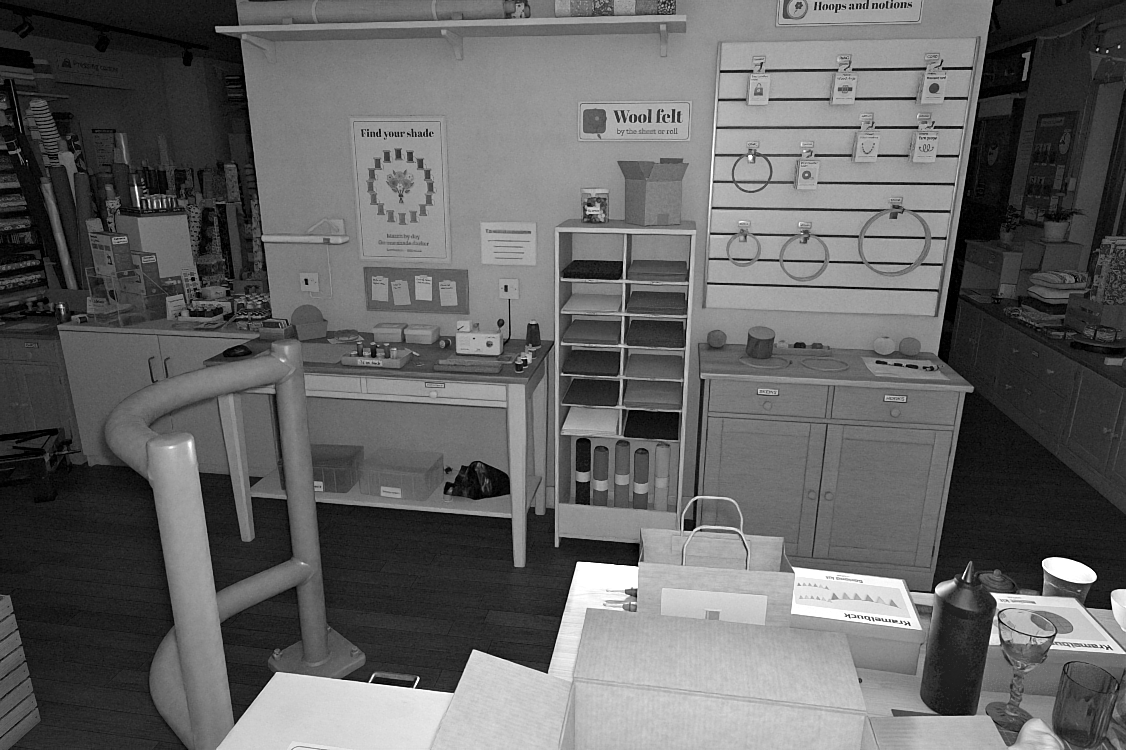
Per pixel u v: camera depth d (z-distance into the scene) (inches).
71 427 146.90
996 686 44.47
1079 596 49.04
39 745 79.20
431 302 124.28
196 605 55.56
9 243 166.48
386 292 125.07
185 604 55.25
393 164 118.69
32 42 242.46
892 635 45.38
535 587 107.95
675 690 35.56
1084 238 203.16
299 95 118.31
